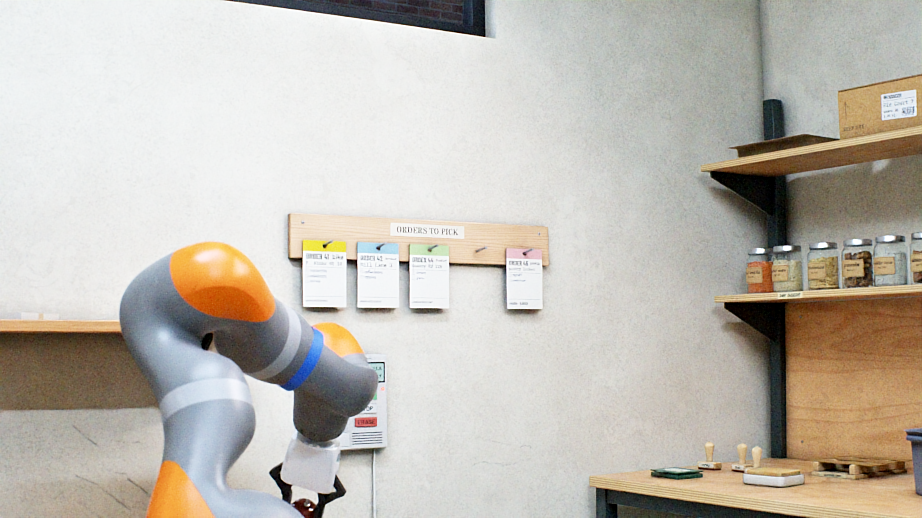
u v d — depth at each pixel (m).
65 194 2.377
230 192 2.569
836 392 3.146
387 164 2.779
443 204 2.852
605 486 2.913
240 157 2.586
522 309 2.954
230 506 1.565
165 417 1.678
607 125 3.134
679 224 3.247
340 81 2.727
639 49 3.212
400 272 2.779
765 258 3.153
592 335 3.064
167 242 2.487
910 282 2.721
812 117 3.295
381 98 2.781
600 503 2.958
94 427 2.379
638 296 3.153
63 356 2.355
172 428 1.654
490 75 2.947
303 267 2.623
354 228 2.703
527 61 3.010
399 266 2.779
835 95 3.223
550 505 2.963
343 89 2.730
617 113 3.155
